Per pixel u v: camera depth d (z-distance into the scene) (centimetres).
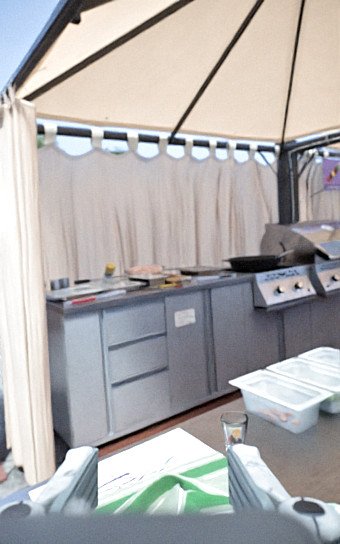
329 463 62.5
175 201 350.1
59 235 293.2
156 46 248.6
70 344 213.5
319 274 329.1
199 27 247.1
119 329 230.4
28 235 178.7
